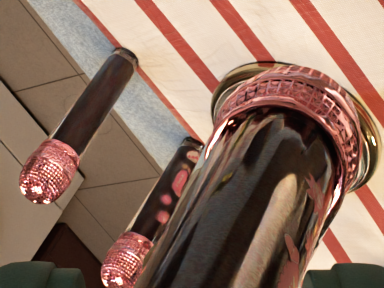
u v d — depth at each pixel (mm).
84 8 664
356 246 722
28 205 2323
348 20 581
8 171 2296
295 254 153
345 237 720
